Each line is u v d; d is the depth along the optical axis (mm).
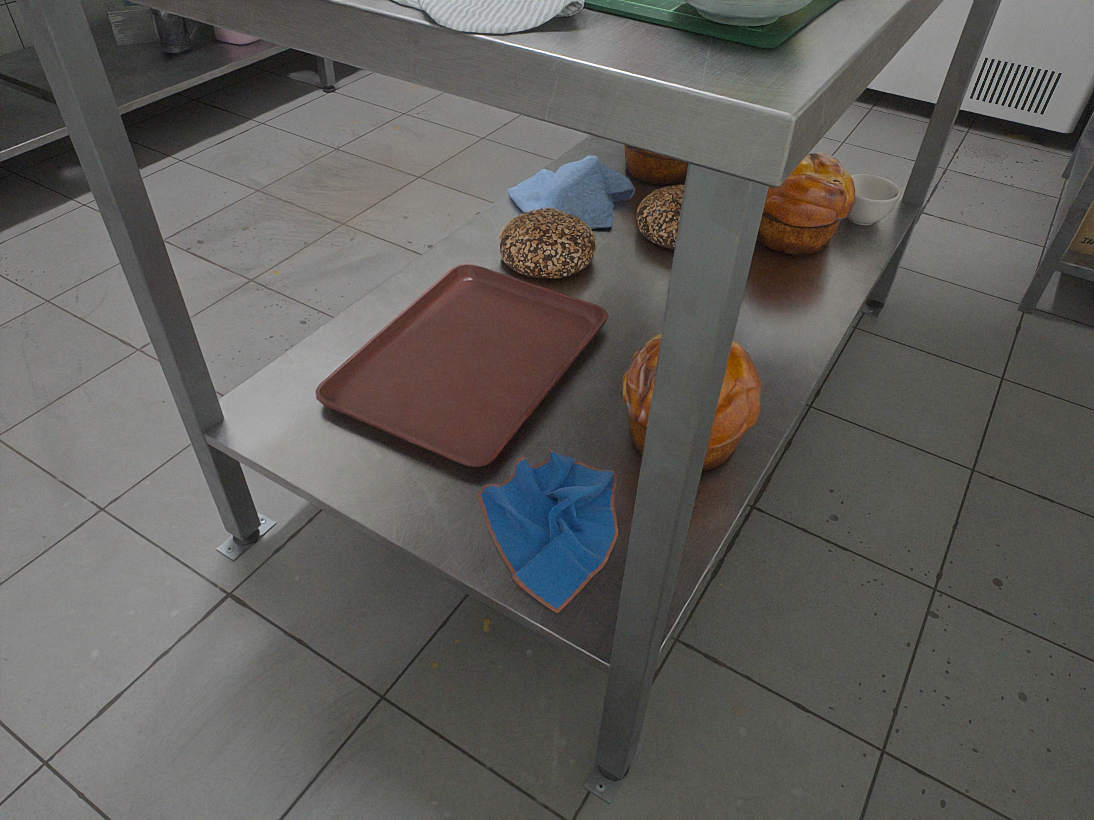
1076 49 2217
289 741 1045
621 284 1373
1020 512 1360
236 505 1202
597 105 447
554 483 1021
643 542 690
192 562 1246
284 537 1285
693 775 1025
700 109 416
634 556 709
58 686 1092
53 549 1257
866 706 1099
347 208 2052
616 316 1305
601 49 452
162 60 2254
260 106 2498
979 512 1358
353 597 1206
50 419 1468
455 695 1096
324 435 1091
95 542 1269
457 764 1028
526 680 1115
